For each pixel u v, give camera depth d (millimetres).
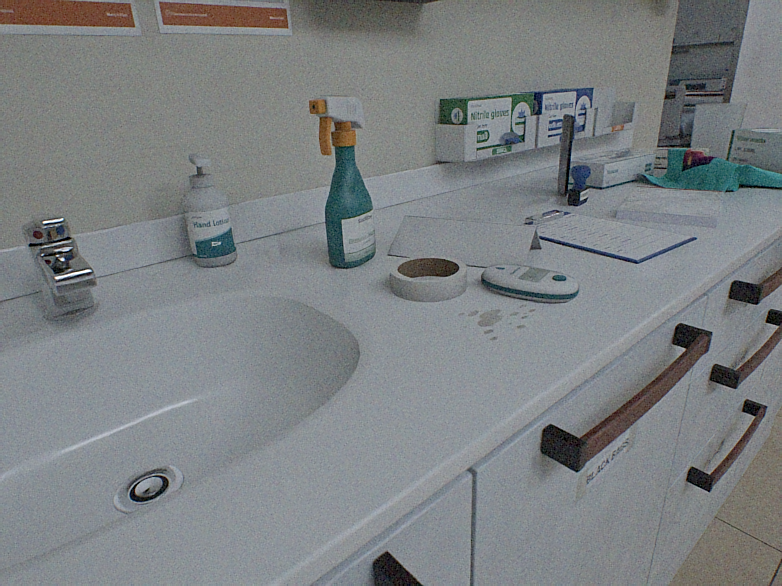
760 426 1281
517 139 1114
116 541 288
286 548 278
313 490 317
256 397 640
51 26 612
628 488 677
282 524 293
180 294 637
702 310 685
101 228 707
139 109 699
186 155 756
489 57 1126
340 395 414
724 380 790
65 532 469
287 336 631
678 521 937
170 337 610
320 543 280
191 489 323
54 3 608
